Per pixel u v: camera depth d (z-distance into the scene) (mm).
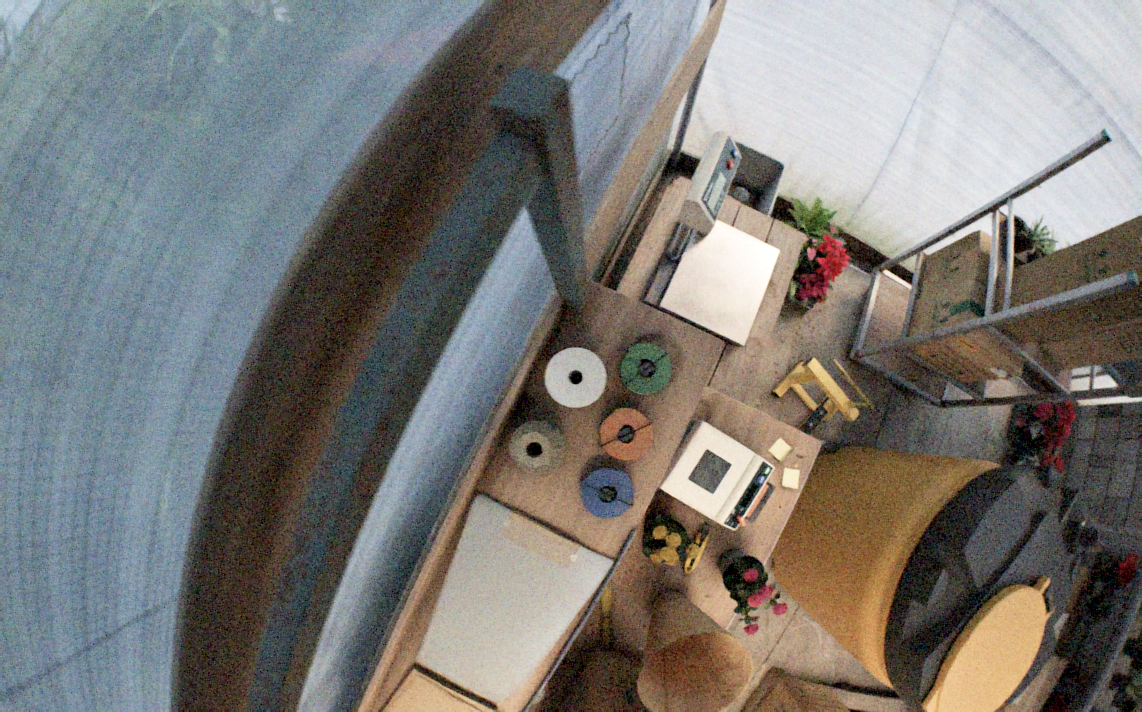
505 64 257
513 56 259
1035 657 603
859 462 1547
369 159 193
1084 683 632
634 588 1030
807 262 1892
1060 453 1637
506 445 625
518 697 549
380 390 200
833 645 1704
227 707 196
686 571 1016
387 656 524
